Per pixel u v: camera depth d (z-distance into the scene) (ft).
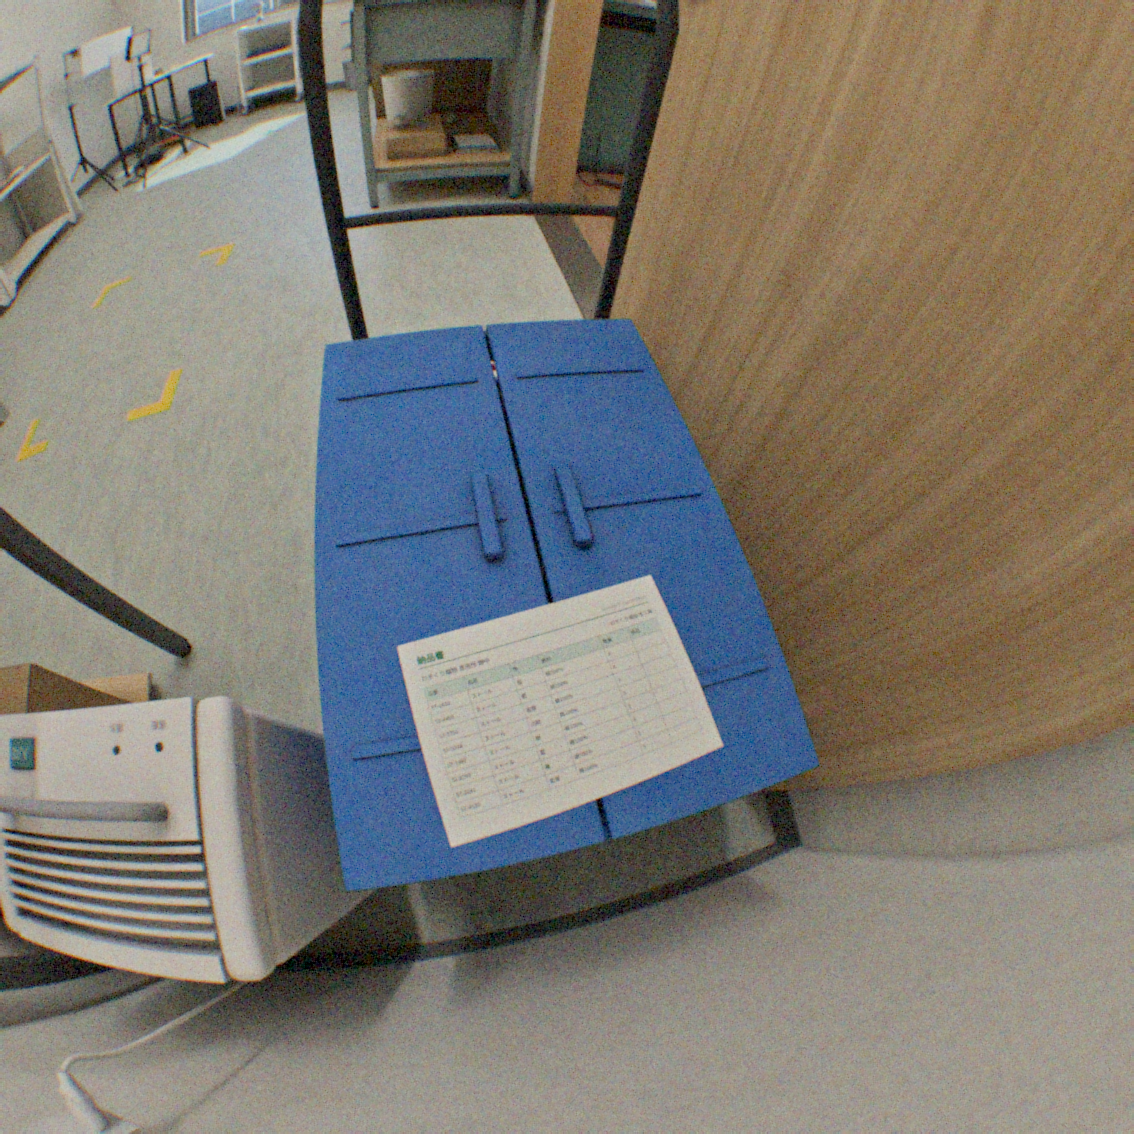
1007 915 0.647
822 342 1.372
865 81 0.758
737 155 1.442
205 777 0.848
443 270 4.144
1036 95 0.274
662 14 0.937
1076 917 0.426
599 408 1.529
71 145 4.513
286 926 0.876
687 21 1.283
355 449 1.359
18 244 4.276
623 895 2.113
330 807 1.434
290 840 1.062
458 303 3.910
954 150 0.641
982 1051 0.293
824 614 1.620
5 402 3.036
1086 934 0.346
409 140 4.296
